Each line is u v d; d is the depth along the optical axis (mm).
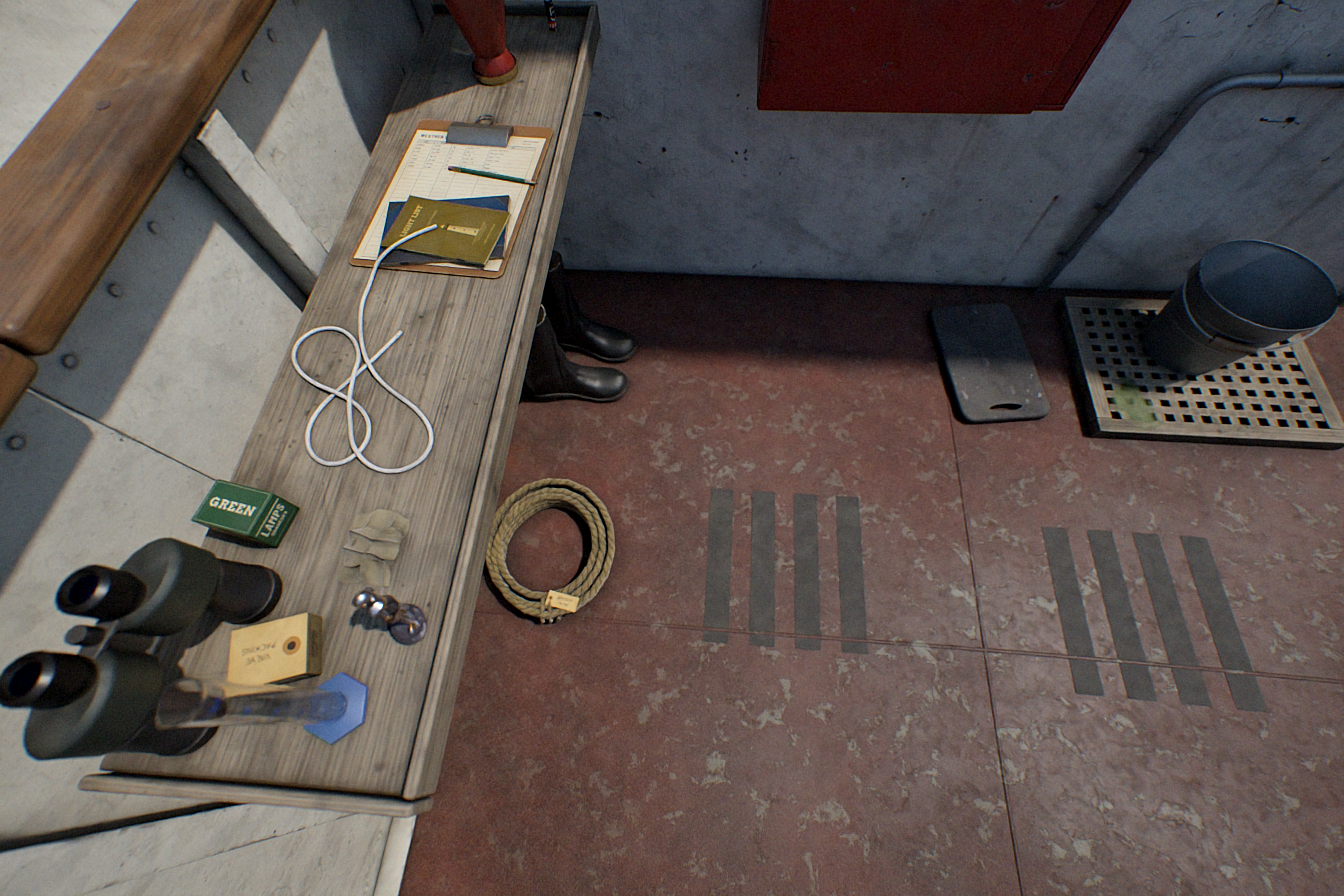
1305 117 1318
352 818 1120
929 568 1472
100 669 473
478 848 1250
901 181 1534
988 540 1497
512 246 837
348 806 529
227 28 660
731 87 1345
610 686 1380
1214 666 1352
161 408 678
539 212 868
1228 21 1162
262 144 804
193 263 709
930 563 1477
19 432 545
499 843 1252
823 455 1617
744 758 1305
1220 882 1185
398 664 597
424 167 914
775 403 1693
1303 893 1174
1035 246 1693
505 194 881
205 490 744
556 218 887
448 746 1337
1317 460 1558
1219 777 1260
